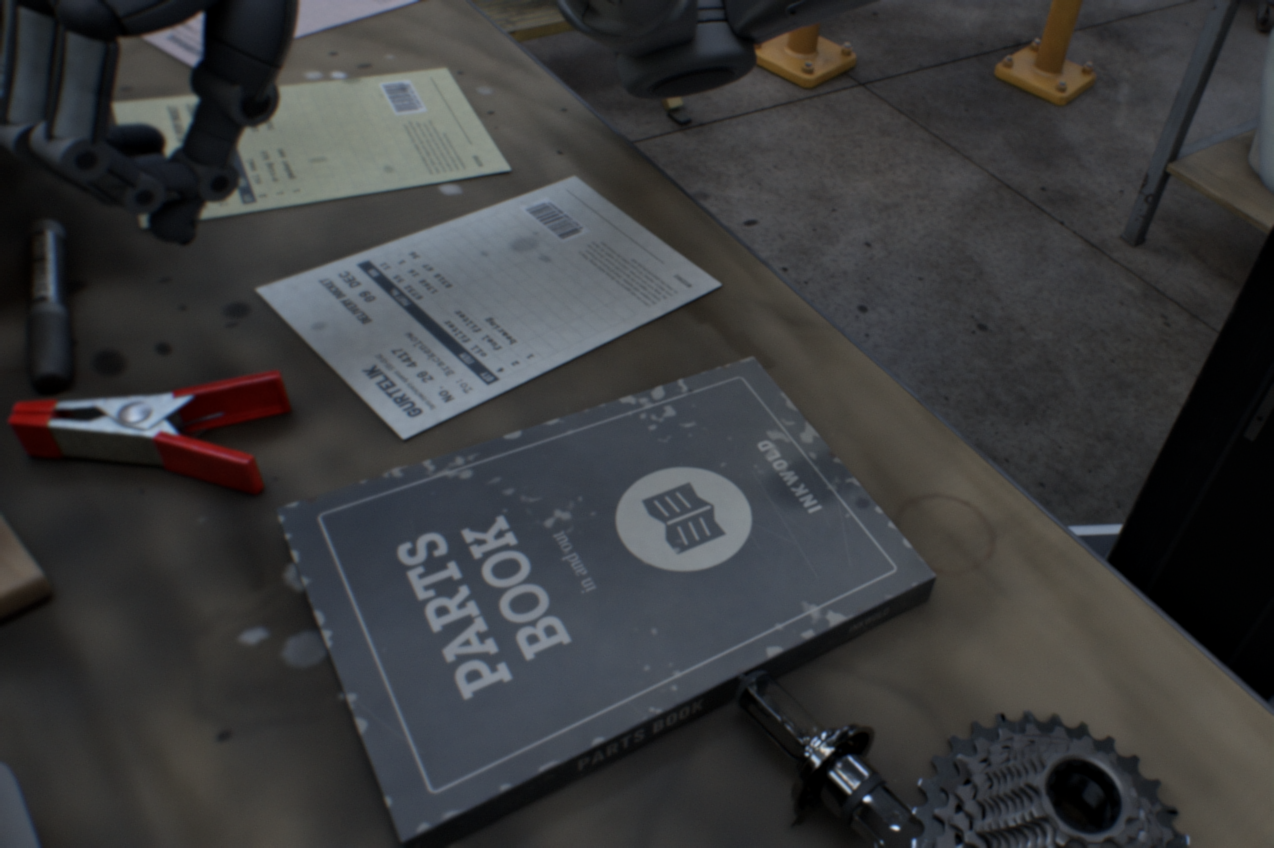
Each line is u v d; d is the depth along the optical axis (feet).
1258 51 11.156
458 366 1.822
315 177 2.149
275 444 1.635
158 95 2.274
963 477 1.833
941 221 7.653
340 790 1.268
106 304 1.793
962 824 1.331
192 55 2.404
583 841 1.272
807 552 1.579
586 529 1.542
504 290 1.991
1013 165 8.446
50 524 1.465
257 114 1.364
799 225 7.308
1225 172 7.409
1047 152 8.704
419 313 1.905
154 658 1.349
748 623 1.470
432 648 1.361
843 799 1.264
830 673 1.501
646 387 1.865
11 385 1.633
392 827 1.247
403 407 1.729
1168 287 7.515
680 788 1.339
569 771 1.303
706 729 1.406
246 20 1.272
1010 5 10.938
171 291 1.842
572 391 1.827
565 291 2.018
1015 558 1.717
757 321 2.051
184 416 1.606
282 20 1.298
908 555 1.608
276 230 2.010
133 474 1.550
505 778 1.253
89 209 1.965
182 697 1.319
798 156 7.988
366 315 1.877
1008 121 8.997
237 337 1.788
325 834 1.229
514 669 1.359
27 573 1.347
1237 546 3.531
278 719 1.318
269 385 1.644
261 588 1.449
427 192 2.179
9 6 1.215
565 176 2.307
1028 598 1.660
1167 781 1.464
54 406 1.516
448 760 1.258
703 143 7.896
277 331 1.814
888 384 1.980
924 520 1.744
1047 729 1.479
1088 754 1.310
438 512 1.520
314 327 1.831
